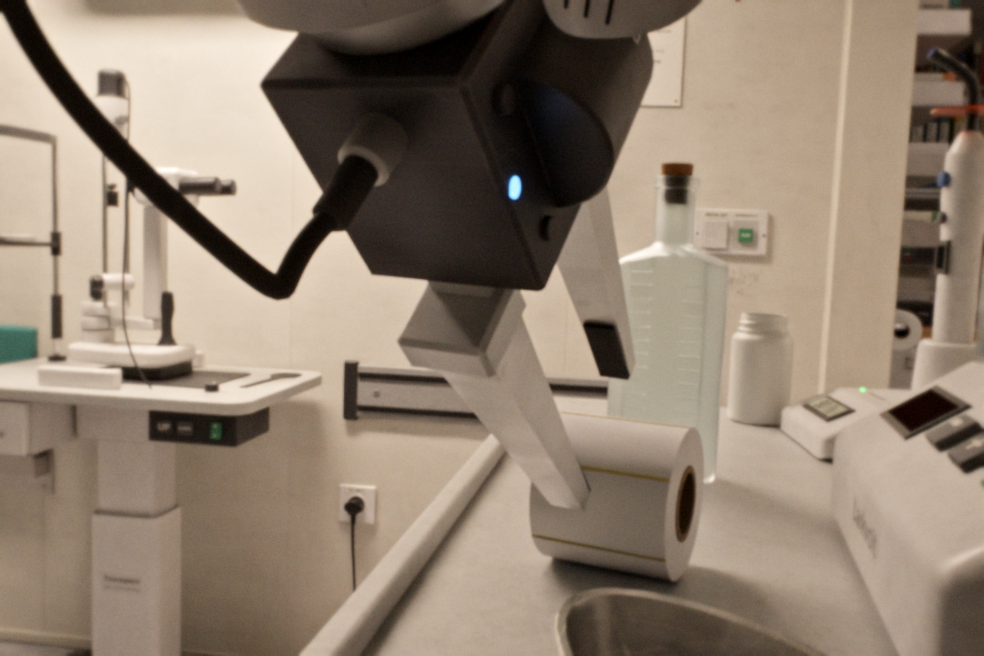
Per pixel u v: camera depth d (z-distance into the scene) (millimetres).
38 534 2137
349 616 281
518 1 181
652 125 1816
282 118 192
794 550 396
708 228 1800
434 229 204
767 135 1781
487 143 177
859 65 1667
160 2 1966
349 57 182
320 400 1988
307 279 1968
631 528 332
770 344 677
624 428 353
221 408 1562
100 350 1734
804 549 398
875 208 1685
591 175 197
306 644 2047
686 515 364
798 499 480
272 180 1961
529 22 186
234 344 2010
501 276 210
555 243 212
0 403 1634
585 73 185
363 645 279
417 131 180
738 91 1783
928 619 253
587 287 305
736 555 387
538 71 181
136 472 1778
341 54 183
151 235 1756
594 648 243
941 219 595
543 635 300
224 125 1968
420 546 351
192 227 151
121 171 147
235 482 2040
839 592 348
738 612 325
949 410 367
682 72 1797
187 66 1969
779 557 386
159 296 1767
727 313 1825
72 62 2013
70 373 1643
